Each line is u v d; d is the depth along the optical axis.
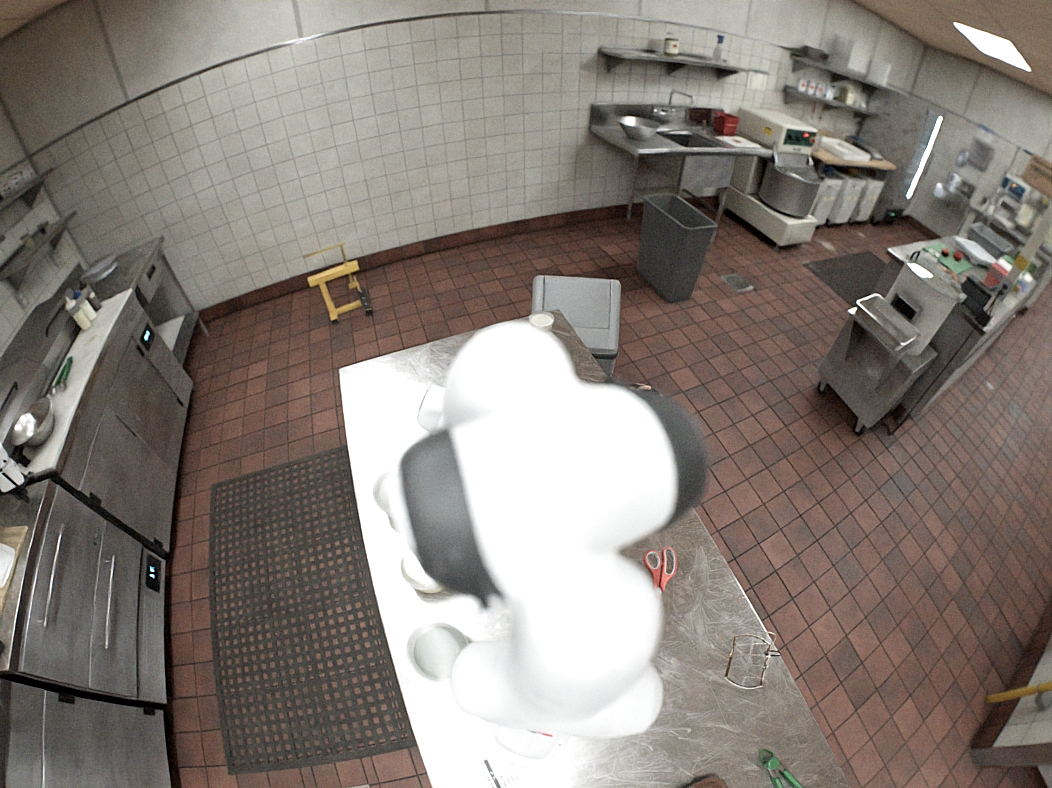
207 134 2.001
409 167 2.776
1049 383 2.221
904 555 1.524
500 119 2.733
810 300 2.927
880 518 1.684
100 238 2.047
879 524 1.667
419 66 2.258
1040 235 0.932
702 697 0.638
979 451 1.857
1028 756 0.531
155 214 2.171
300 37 1.833
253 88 1.939
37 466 0.945
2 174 1.196
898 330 1.531
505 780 0.558
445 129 2.658
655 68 2.725
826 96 3.084
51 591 0.754
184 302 2.726
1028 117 2.099
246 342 2.730
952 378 1.826
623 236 3.498
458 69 2.359
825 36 2.708
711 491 1.900
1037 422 1.941
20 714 0.478
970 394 2.200
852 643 1.305
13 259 1.341
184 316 2.601
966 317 1.445
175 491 1.914
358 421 1.115
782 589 1.535
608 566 0.244
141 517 1.422
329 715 1.258
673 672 0.680
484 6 2.073
